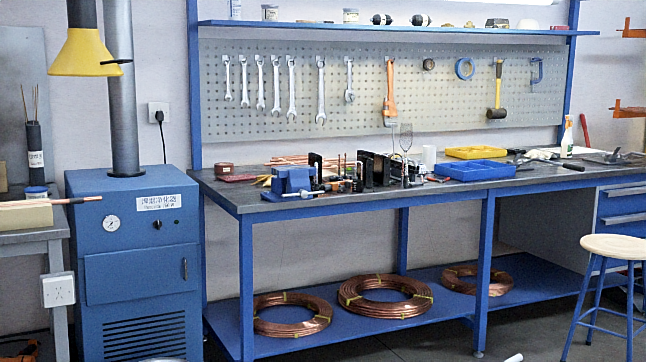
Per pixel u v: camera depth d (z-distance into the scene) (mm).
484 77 3436
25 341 2613
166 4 2705
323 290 3192
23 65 2508
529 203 3397
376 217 3374
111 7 2342
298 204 2296
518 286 3287
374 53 3119
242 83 2814
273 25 2656
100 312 2303
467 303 3054
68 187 2375
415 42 3207
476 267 3453
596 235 2825
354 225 3324
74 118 2635
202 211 2861
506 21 3271
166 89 2773
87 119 2657
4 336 2676
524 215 3438
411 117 3284
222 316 2869
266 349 2559
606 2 3780
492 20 3245
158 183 2358
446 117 3379
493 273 3385
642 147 4159
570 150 3272
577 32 3385
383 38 3185
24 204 1999
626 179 3067
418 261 3552
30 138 2349
